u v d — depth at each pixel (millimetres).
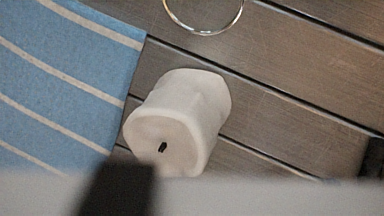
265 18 362
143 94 444
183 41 398
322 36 354
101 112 468
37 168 555
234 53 387
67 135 505
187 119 356
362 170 383
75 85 462
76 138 502
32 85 483
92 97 462
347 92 371
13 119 523
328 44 355
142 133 373
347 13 338
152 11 392
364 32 341
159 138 376
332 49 356
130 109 460
